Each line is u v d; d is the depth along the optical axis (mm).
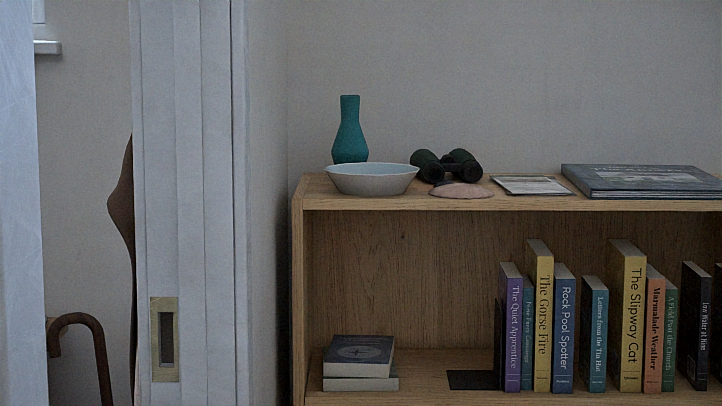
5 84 472
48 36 2208
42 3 2283
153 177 1358
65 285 2283
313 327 2257
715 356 2073
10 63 479
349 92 2218
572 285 1958
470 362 2165
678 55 2200
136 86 1347
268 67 1823
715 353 2073
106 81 2220
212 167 1355
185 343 1376
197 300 1368
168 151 1353
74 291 2285
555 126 2224
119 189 1708
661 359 1976
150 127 1349
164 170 1356
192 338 1375
